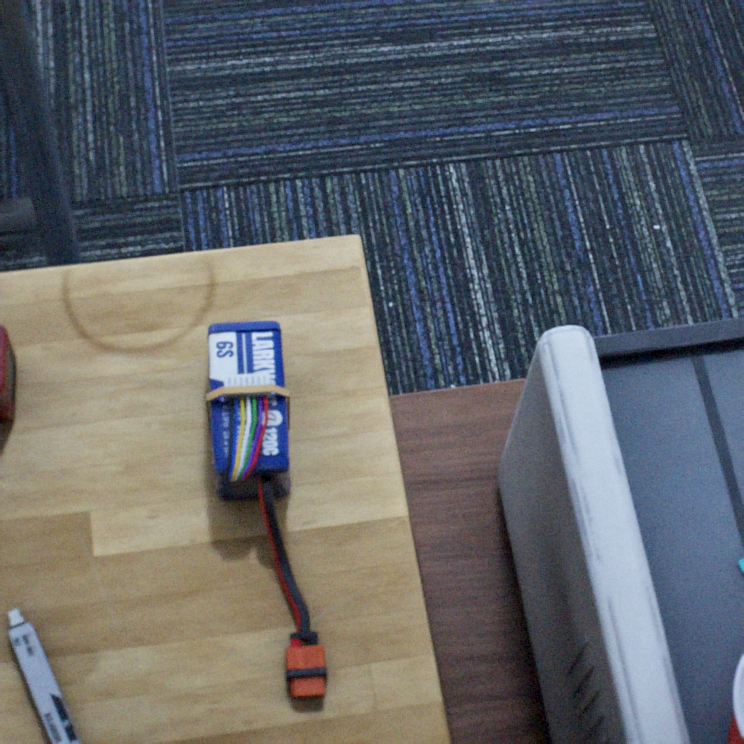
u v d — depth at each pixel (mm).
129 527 660
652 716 684
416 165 1800
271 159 1780
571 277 1747
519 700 879
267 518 647
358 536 671
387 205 1767
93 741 610
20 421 678
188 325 714
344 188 1772
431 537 924
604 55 1917
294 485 680
